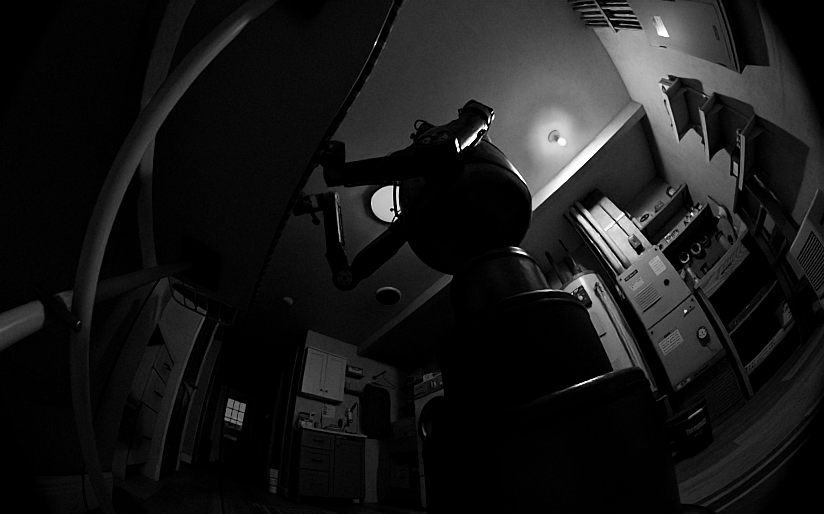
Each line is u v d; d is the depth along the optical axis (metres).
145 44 0.149
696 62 0.387
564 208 2.120
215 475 1.823
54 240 0.122
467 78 1.377
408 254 2.449
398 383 3.699
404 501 2.266
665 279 1.144
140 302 0.535
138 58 0.156
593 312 1.601
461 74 1.358
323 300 2.884
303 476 1.770
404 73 1.353
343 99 0.333
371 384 3.241
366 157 1.764
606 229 1.737
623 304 1.807
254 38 0.238
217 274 0.571
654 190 1.777
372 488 2.334
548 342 0.282
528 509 0.139
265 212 0.463
